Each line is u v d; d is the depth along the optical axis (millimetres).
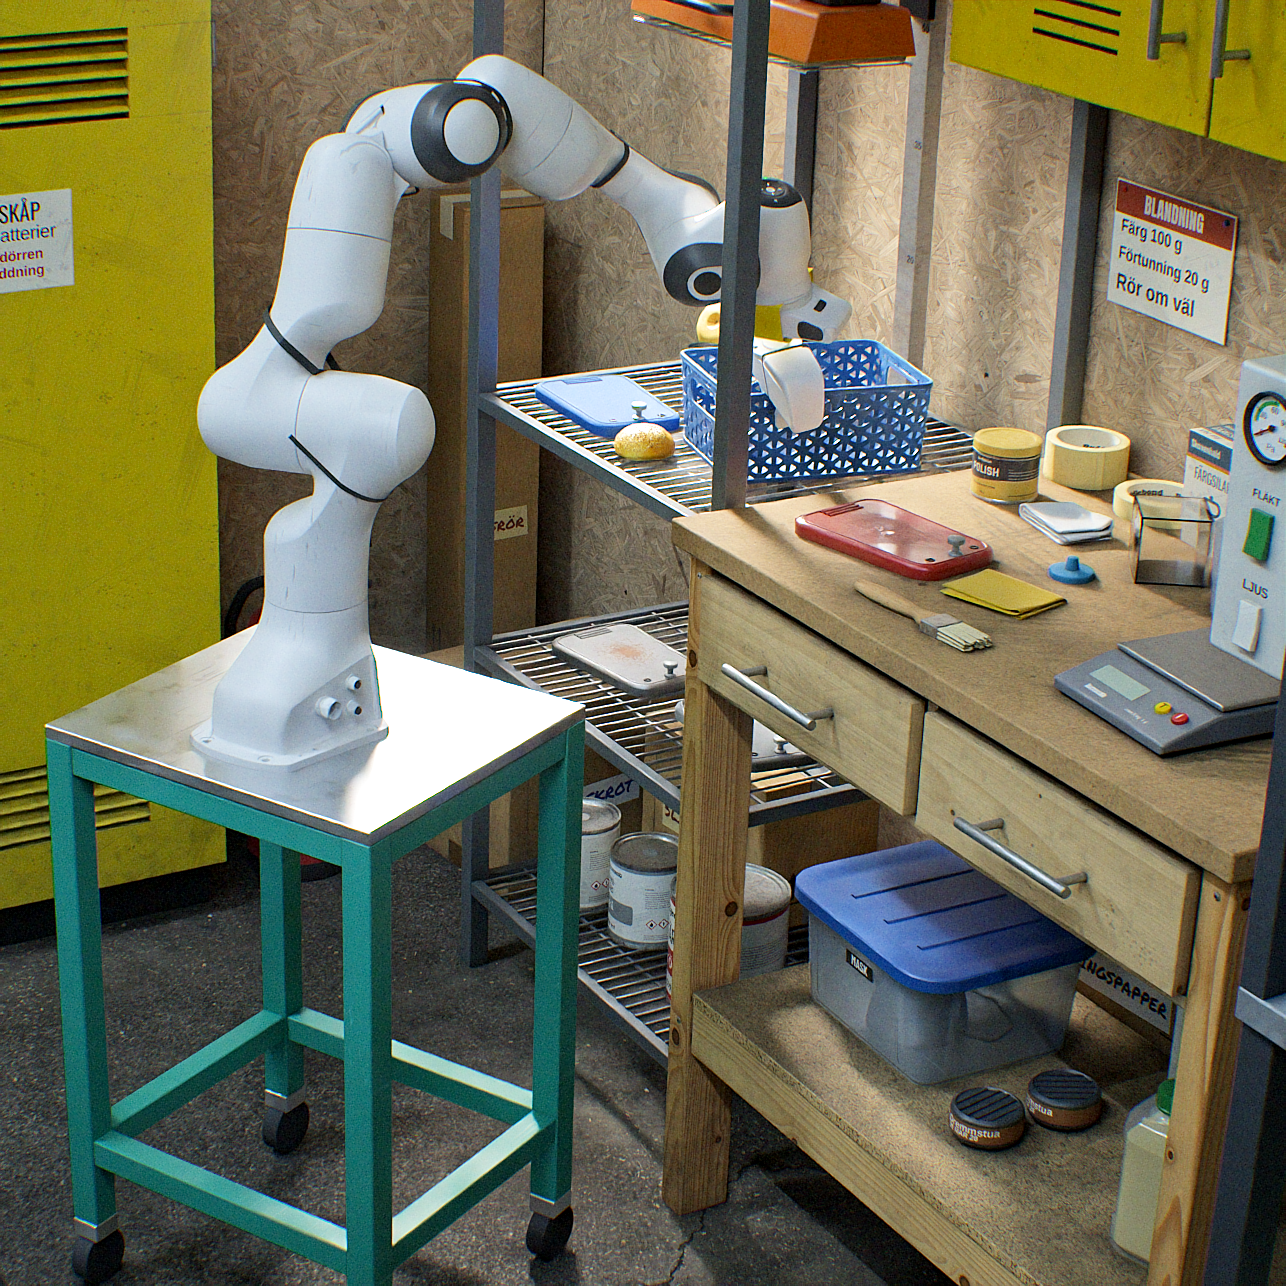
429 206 4411
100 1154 3144
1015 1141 2983
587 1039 3807
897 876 3256
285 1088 3466
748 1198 3455
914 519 3082
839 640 2847
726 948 3295
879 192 3682
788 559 2996
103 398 3715
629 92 4205
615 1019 3610
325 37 4217
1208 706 2573
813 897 3192
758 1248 3354
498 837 4160
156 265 3687
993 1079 3123
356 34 4241
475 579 3756
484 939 3977
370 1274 2954
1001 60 2949
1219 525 3029
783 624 2951
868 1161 3009
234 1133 3552
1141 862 2483
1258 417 2109
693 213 3142
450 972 3969
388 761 2908
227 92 4166
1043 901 2623
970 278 3540
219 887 4186
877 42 3189
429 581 4583
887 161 3654
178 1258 3288
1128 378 3301
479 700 3065
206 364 3776
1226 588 2179
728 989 3299
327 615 2914
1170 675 2621
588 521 4546
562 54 4365
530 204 4282
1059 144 3338
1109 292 3297
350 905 2797
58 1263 3266
